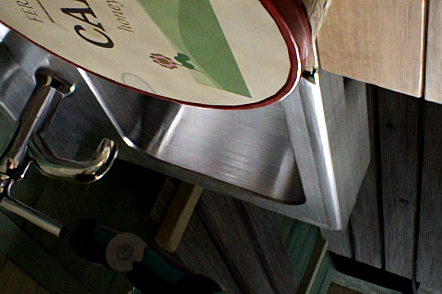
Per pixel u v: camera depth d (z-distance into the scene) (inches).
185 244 62.39
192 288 9.94
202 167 45.17
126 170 56.69
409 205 84.03
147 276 10.17
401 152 74.17
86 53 23.45
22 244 46.87
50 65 39.36
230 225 70.81
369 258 103.72
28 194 46.43
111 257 10.37
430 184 77.71
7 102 40.77
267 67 19.98
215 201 65.54
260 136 45.05
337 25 24.39
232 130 45.42
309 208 42.81
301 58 19.11
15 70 40.58
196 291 9.92
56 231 37.98
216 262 70.41
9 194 39.21
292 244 106.40
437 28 22.60
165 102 45.86
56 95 40.29
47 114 40.04
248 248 77.79
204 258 67.29
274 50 19.13
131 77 23.70
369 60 25.40
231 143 45.24
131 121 44.46
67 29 22.53
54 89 40.25
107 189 54.98
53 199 49.04
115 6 20.27
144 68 22.81
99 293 58.74
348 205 43.29
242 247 75.95
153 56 21.92
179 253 61.82
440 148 70.62
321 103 32.14
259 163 44.65
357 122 39.54
